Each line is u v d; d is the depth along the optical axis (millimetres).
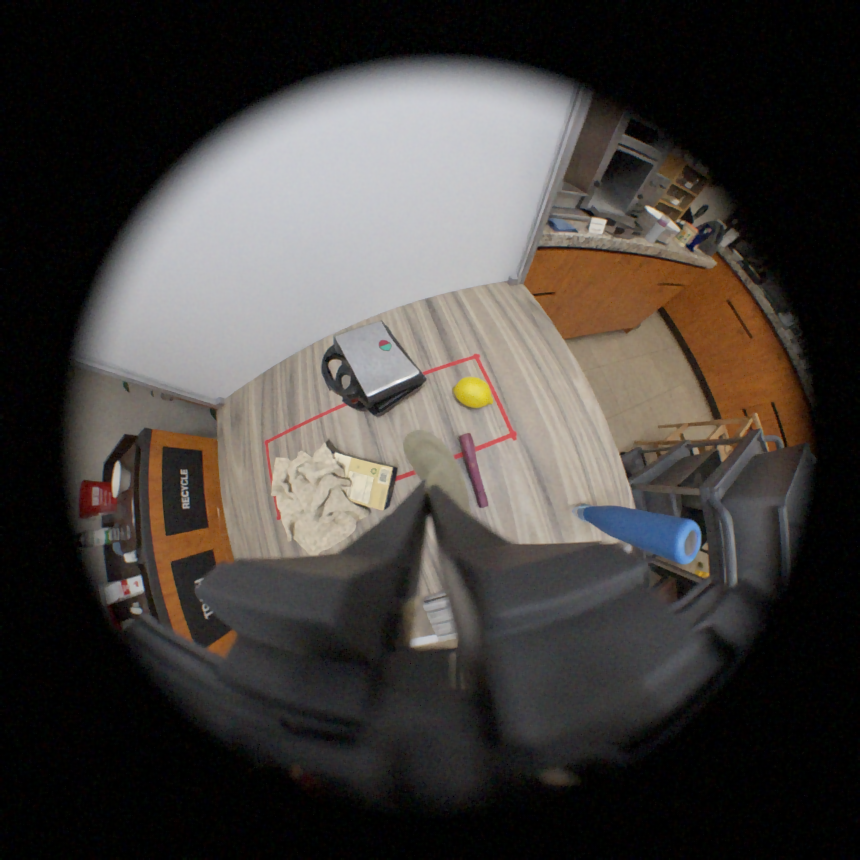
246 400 507
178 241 117
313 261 296
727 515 219
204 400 442
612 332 1317
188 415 741
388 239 316
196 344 294
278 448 466
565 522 393
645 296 777
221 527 537
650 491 565
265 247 220
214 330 299
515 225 339
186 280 174
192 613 289
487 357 480
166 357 259
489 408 454
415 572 54
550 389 456
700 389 1167
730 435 926
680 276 578
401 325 514
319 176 156
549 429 437
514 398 456
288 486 407
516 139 150
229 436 487
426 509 79
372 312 512
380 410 434
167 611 222
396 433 454
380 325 418
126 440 279
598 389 1223
